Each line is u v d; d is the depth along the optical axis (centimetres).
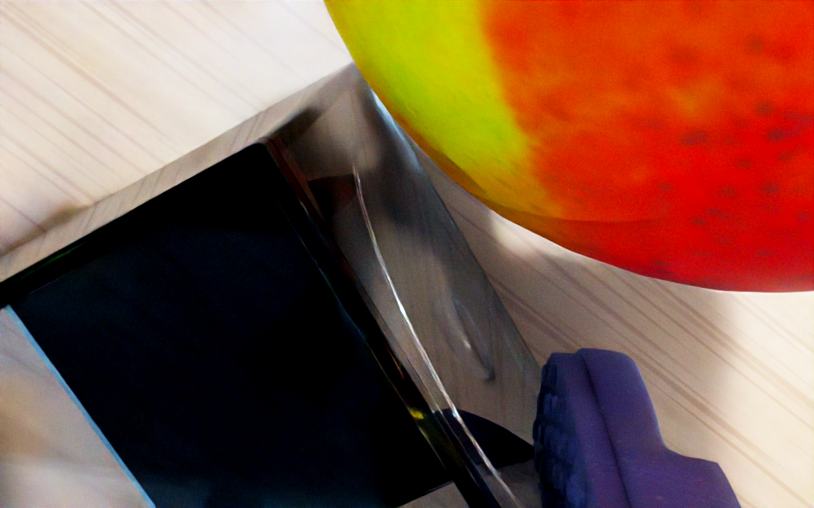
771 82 6.6
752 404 17.5
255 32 16.1
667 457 10.1
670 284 16.9
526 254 16.9
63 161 16.9
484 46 7.7
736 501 9.5
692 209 8.0
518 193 9.3
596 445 10.3
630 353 17.4
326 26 16.0
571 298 17.1
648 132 7.4
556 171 8.4
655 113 7.2
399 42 8.5
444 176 16.6
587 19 6.9
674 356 17.3
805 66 6.5
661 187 7.8
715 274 9.0
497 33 7.5
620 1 6.7
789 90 6.7
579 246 9.8
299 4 15.9
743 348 17.2
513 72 7.7
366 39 9.1
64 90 16.5
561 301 17.1
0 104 16.7
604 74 7.1
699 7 6.5
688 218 8.1
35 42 16.3
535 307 17.2
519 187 9.1
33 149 16.9
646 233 8.6
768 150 7.1
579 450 10.3
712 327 17.1
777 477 17.9
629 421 10.8
